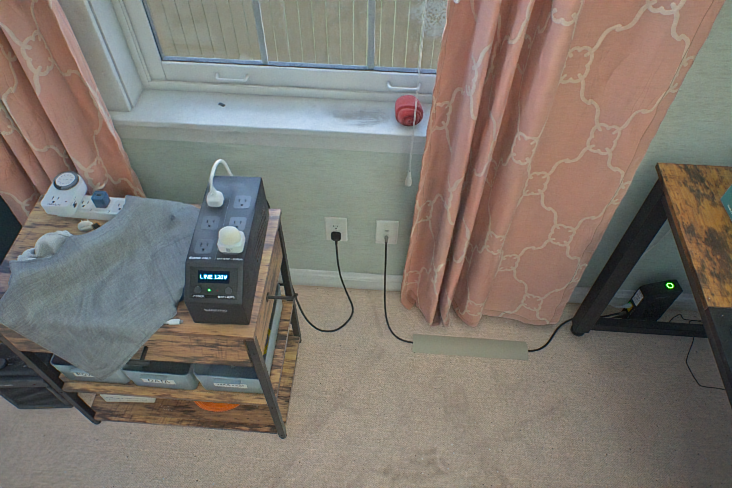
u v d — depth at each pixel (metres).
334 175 1.555
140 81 1.441
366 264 1.889
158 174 1.606
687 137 1.358
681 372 1.802
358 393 1.753
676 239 1.242
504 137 1.303
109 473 1.603
